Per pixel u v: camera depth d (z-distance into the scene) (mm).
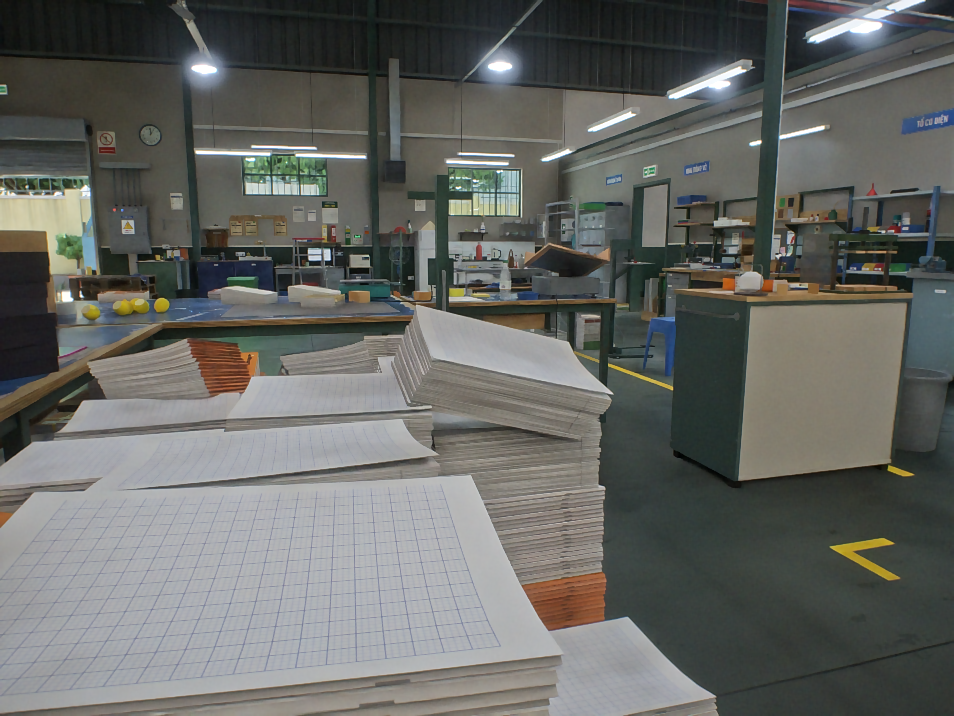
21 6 10716
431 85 12614
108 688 198
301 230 12420
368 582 273
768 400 2773
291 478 449
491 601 259
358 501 346
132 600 256
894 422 2978
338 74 12136
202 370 1048
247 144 11921
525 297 3637
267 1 11730
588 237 11473
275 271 12416
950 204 5463
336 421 755
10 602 252
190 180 11677
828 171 6745
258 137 11951
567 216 13427
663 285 9366
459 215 13259
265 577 275
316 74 12035
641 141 10411
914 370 3491
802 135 7055
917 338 5035
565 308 3719
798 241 7155
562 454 894
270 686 199
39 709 187
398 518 330
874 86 6135
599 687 604
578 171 12799
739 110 8065
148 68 11291
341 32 12121
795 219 7016
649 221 14308
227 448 552
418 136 12670
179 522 318
